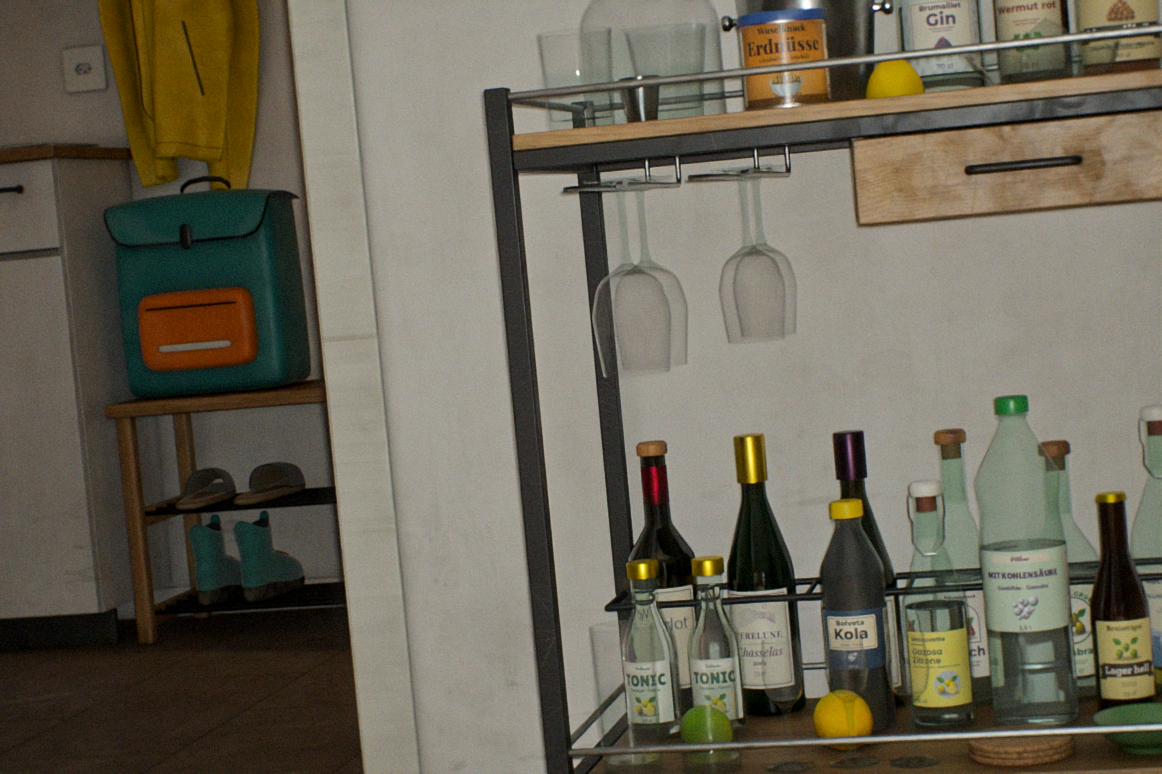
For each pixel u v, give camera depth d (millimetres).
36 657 4550
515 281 2286
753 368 2696
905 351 2658
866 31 2468
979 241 2632
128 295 4589
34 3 4886
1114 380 2613
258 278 4536
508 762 2794
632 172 2707
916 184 2206
